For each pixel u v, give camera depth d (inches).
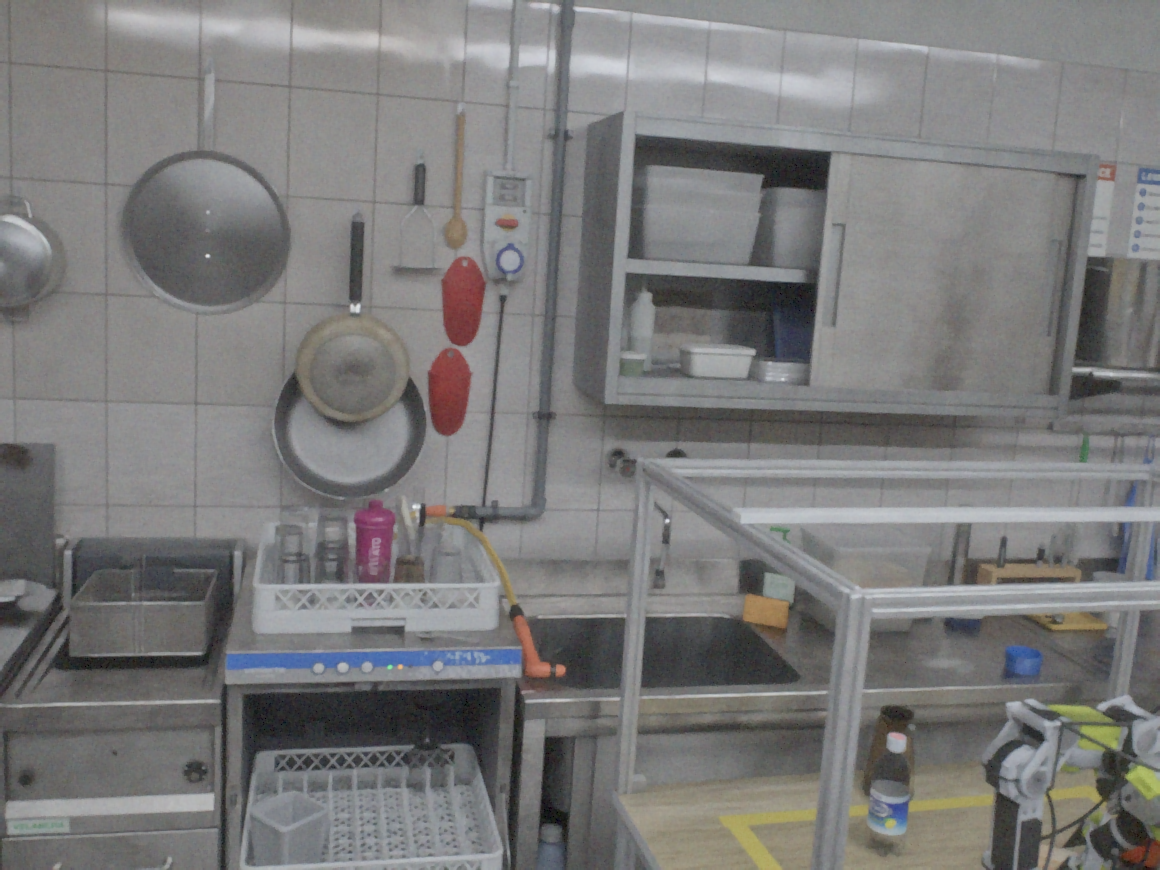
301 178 105.81
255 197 103.94
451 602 94.64
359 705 111.67
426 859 85.14
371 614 90.15
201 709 84.71
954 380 108.82
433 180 108.47
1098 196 124.16
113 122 101.43
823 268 103.94
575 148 110.90
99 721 83.20
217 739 85.48
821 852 55.18
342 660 86.42
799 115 115.28
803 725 96.50
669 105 112.20
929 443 124.89
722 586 121.28
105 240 103.04
